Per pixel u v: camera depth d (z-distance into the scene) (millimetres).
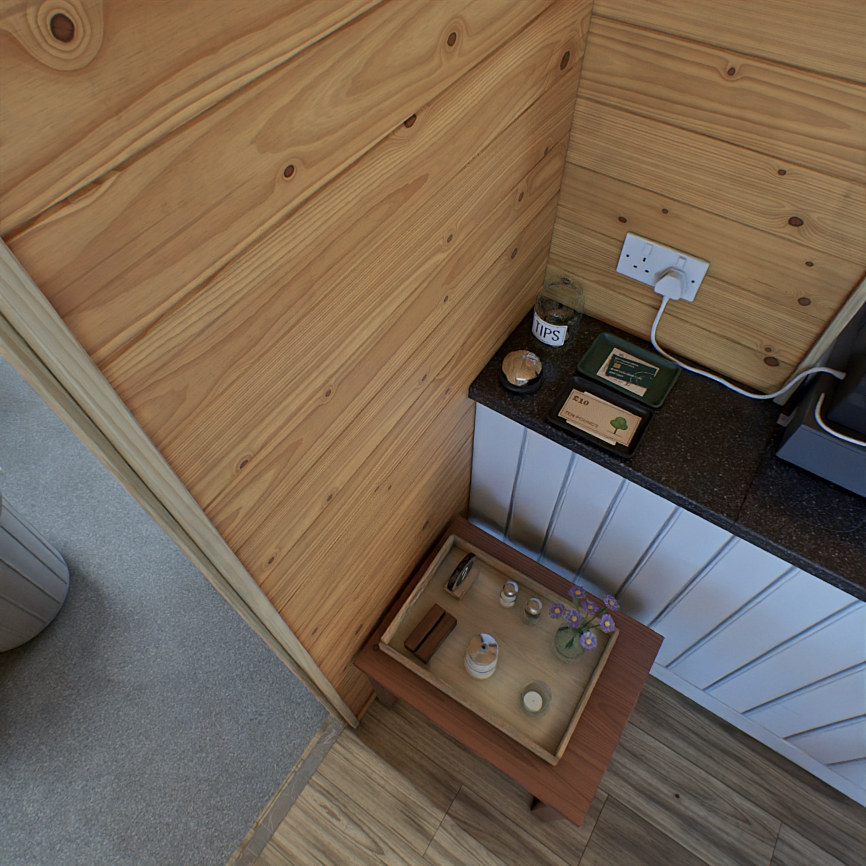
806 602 1083
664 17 797
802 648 1196
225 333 516
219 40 386
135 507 2022
